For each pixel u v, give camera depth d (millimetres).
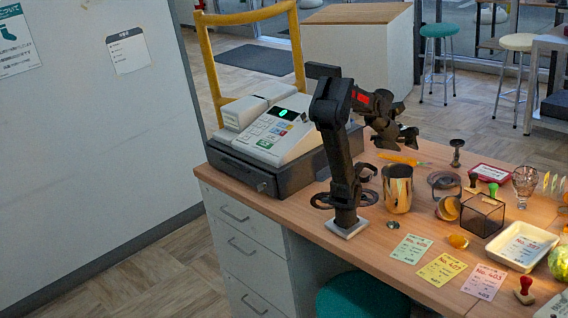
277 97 1791
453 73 4165
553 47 3096
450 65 4889
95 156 2604
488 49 5199
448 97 4276
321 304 1620
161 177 2909
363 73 4035
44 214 2515
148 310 2505
